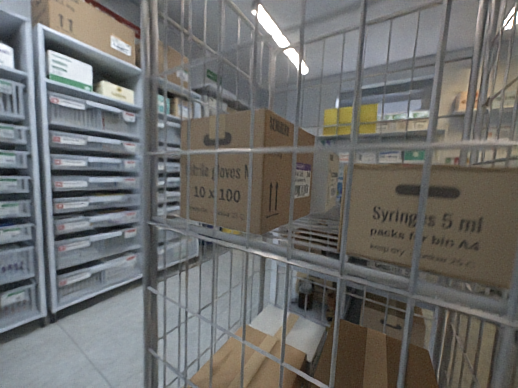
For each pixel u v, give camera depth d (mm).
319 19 314
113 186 1925
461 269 284
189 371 1186
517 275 223
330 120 988
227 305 1788
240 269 2465
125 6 2116
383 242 330
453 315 770
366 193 338
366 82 3319
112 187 1850
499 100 2420
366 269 314
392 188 319
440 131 2665
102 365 1199
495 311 244
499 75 2566
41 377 1117
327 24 2387
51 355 1248
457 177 281
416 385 481
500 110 570
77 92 1527
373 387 471
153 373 654
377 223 333
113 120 1743
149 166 583
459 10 2113
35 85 1384
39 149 1418
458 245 284
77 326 1482
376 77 3244
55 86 1429
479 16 700
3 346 1295
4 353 1248
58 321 1522
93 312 1631
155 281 628
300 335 952
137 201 2011
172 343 1372
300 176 615
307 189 678
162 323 1546
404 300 1052
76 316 1580
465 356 626
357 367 520
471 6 2059
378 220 332
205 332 1478
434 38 2544
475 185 272
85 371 1160
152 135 585
